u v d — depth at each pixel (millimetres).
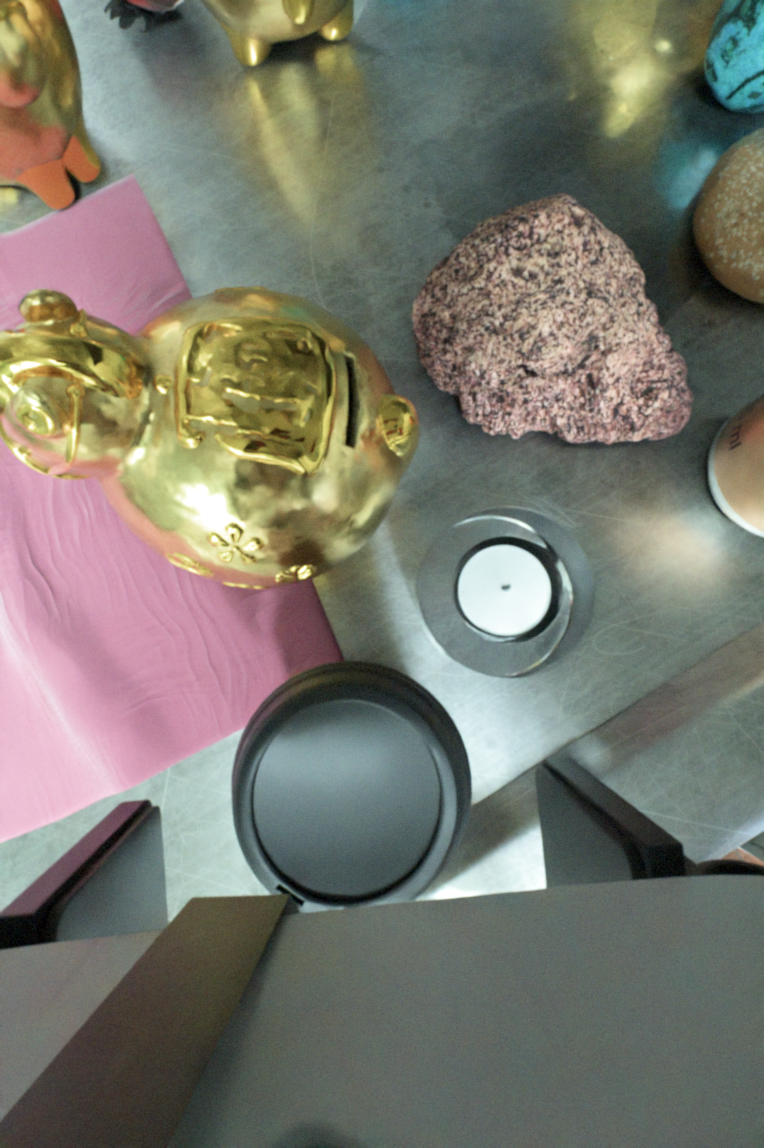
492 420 232
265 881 124
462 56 278
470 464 248
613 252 190
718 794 206
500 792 226
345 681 133
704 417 247
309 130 275
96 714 221
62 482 253
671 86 271
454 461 249
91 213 272
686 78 271
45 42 212
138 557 247
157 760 224
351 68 280
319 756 131
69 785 233
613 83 273
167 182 274
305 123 276
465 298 199
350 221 267
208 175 274
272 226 269
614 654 234
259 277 265
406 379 255
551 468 246
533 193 266
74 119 238
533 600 209
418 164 270
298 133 275
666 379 222
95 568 247
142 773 219
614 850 75
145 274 266
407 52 280
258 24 246
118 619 243
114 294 266
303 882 126
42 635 228
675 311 255
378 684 134
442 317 209
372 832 128
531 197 266
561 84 274
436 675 236
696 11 276
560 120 271
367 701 131
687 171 264
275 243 267
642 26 276
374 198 269
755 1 227
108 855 83
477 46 279
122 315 264
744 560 237
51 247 270
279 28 249
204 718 235
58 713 231
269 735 130
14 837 233
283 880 124
